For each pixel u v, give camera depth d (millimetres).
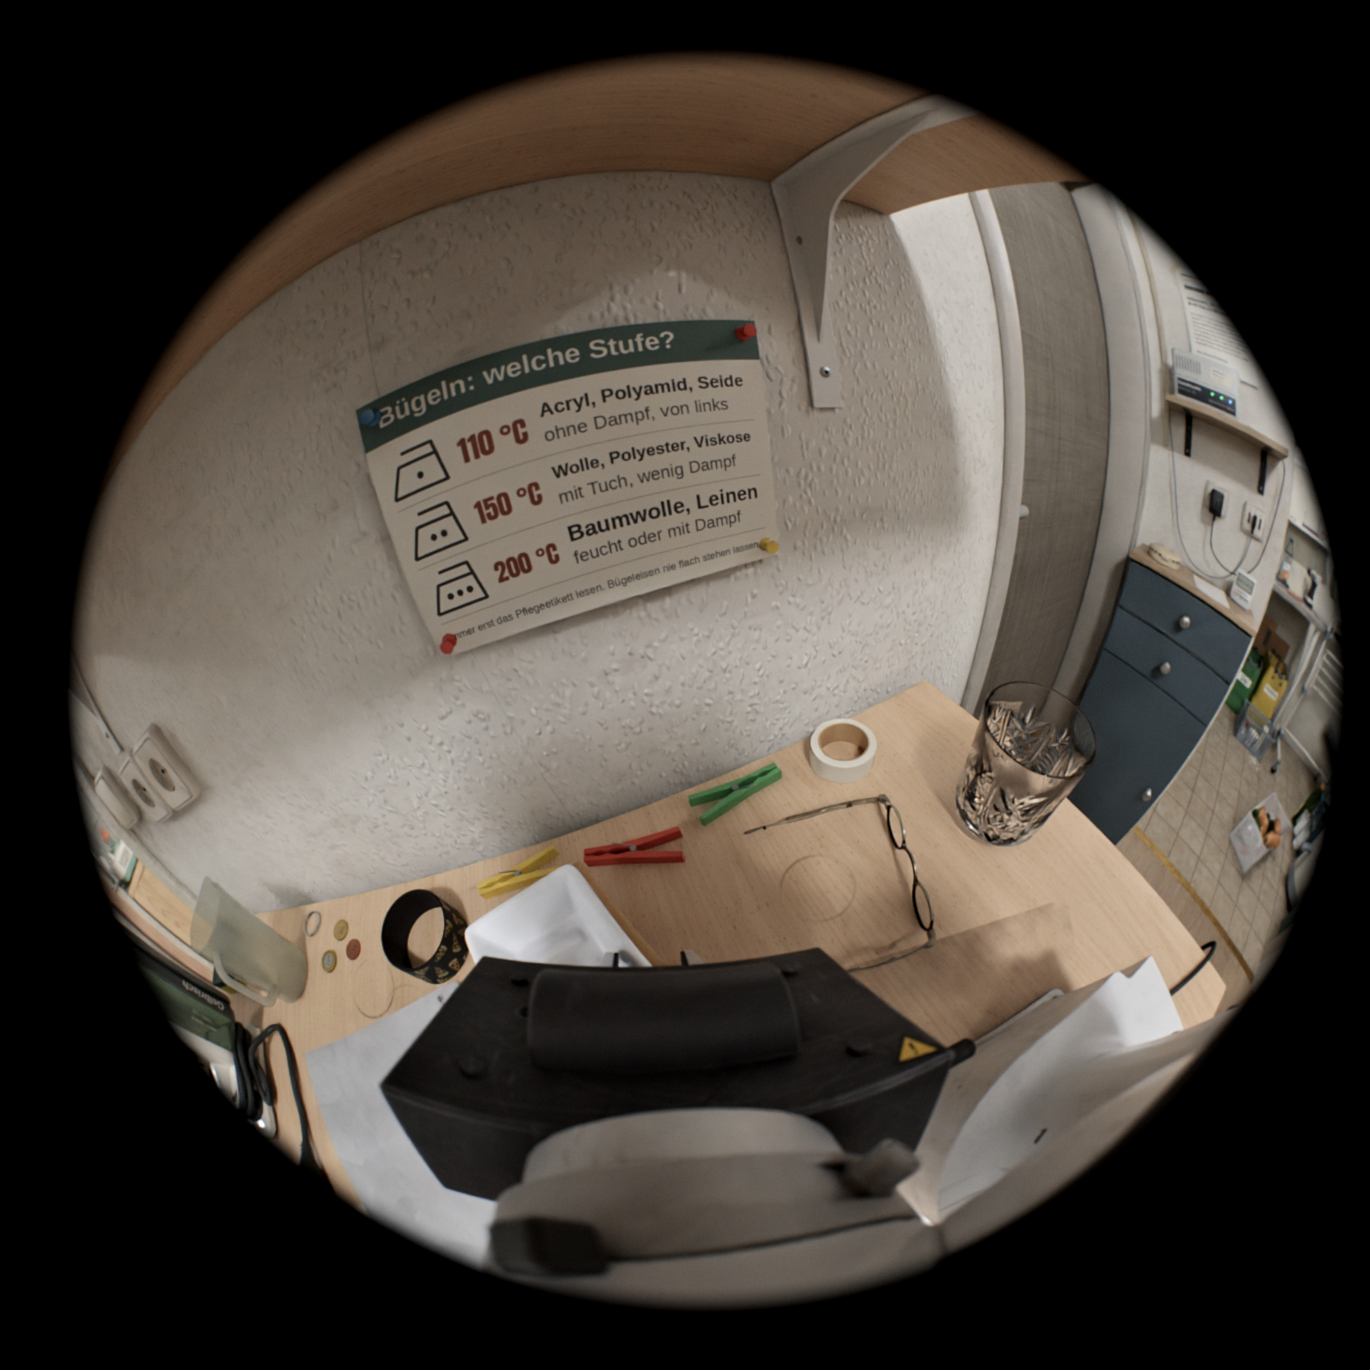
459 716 219
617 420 165
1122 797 689
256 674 138
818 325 162
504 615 195
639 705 268
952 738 296
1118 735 694
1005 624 689
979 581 347
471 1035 61
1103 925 132
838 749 312
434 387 120
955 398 222
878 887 214
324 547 134
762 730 329
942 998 145
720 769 335
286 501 110
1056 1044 62
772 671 298
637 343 145
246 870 179
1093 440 488
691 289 137
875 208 109
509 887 241
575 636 225
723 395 175
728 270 134
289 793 181
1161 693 535
